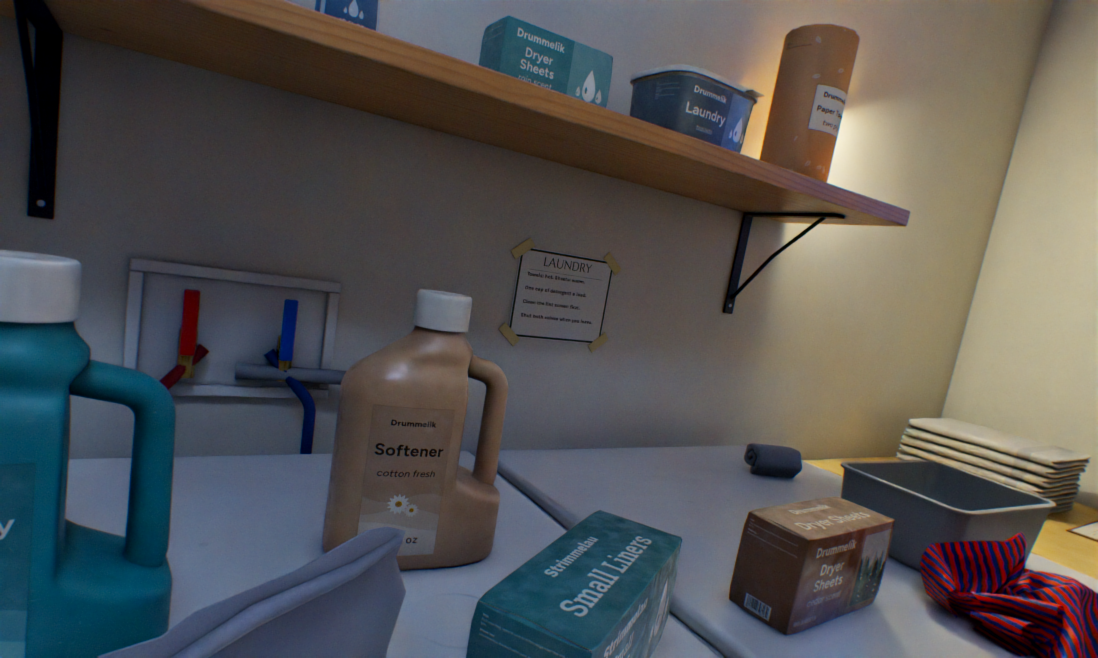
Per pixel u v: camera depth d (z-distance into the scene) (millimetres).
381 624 411
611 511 832
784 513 636
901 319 1671
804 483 1112
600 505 847
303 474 790
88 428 804
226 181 821
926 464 992
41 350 336
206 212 818
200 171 804
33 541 337
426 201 960
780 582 593
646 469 1043
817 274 1459
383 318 966
